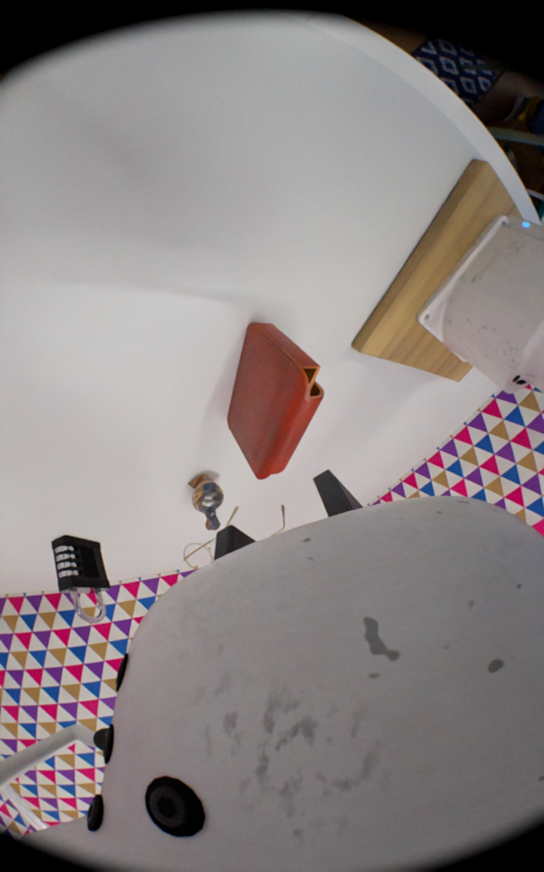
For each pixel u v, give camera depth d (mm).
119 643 397
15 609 349
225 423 216
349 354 200
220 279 118
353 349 197
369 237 116
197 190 73
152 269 100
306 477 373
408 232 116
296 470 341
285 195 85
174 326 131
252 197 83
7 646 285
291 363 119
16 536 225
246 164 66
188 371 161
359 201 94
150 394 164
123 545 343
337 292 147
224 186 74
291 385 123
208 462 253
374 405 280
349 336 184
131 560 407
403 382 263
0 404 117
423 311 161
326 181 81
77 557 267
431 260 126
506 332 126
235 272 117
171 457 225
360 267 134
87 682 310
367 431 327
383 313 162
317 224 103
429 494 553
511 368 137
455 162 66
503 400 399
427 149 60
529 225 85
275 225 99
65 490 203
